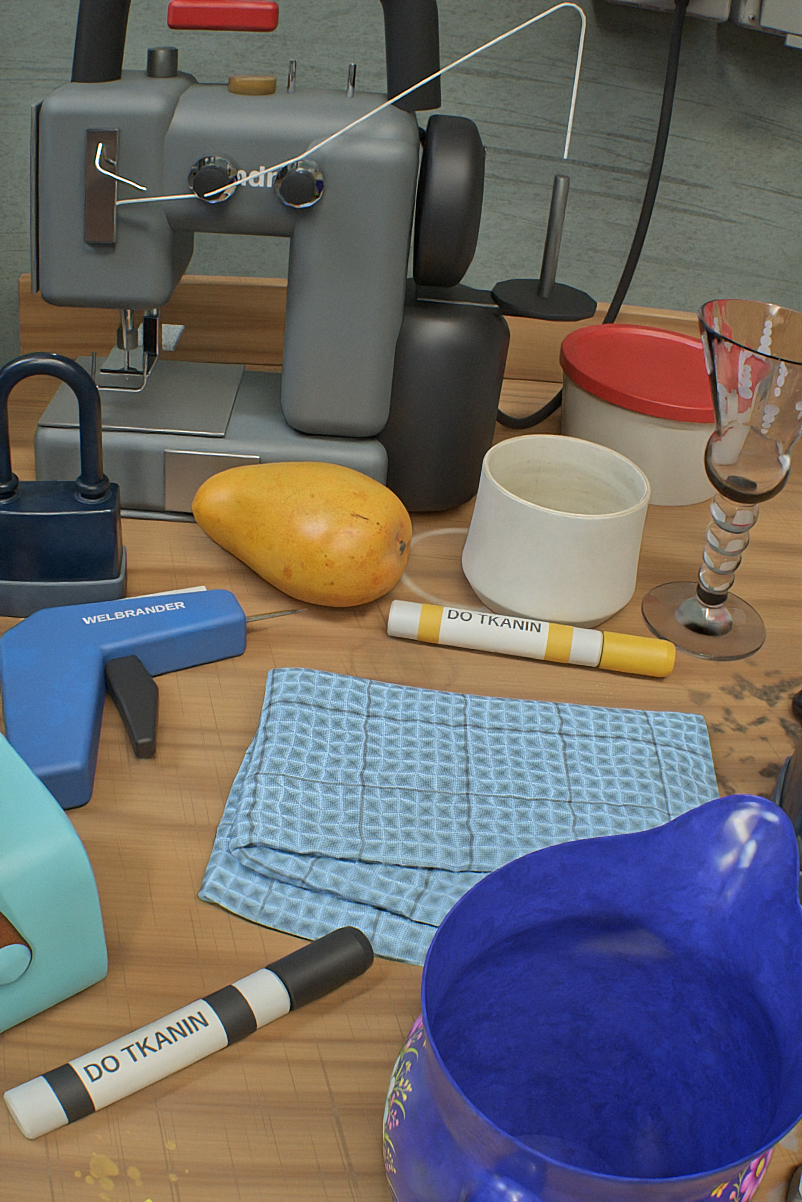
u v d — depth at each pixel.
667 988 0.302
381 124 0.504
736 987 0.277
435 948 0.249
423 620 0.532
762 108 0.714
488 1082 0.325
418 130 0.548
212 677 0.507
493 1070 0.324
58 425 0.581
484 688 0.519
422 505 0.616
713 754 0.494
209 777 0.455
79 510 0.504
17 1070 0.332
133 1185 0.304
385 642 0.540
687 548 0.638
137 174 0.509
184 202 0.520
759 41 0.686
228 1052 0.350
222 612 0.506
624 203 0.754
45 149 0.502
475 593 0.580
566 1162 0.321
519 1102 0.329
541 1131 0.329
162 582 0.563
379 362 0.564
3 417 0.483
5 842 0.311
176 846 0.423
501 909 0.273
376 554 0.521
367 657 0.530
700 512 0.674
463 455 0.605
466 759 0.452
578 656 0.529
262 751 0.439
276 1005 0.353
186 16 0.496
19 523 0.501
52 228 0.524
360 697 0.474
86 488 0.505
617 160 0.735
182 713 0.485
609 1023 0.318
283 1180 0.312
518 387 0.796
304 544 0.518
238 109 0.501
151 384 0.627
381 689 0.480
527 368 0.801
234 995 0.349
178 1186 0.306
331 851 0.406
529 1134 0.329
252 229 0.532
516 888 0.273
